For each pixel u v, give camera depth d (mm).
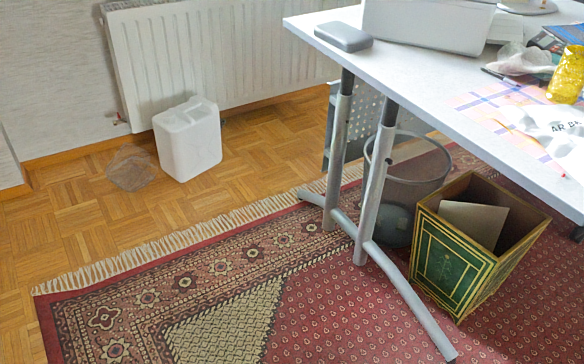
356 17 1423
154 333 1360
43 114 1842
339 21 1303
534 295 1541
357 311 1456
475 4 1143
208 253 1611
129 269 1539
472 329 1426
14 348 1310
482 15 1152
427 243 1364
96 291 1463
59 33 1704
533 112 1000
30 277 1503
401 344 1373
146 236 1670
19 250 1589
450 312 1427
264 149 2130
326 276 1559
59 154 1965
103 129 2022
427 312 1370
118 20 1647
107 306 1423
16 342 1324
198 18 1818
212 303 1452
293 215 1783
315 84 2361
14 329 1356
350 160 1680
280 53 2128
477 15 1156
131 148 2083
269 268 1573
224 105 2120
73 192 1834
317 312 1446
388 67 1156
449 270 1337
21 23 1619
